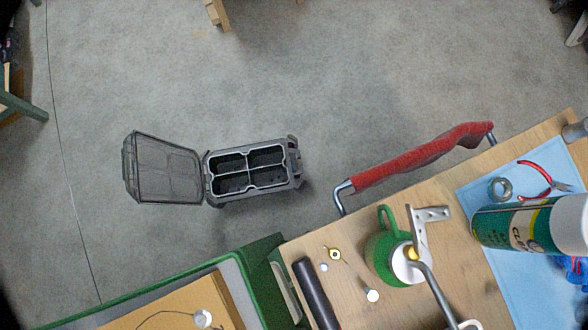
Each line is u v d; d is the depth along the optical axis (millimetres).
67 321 319
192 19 1376
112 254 1149
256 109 1276
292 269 362
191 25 1369
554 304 362
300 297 372
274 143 1133
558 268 373
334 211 1184
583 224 205
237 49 1338
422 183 401
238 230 1170
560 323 356
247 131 1256
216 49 1339
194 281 301
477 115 1268
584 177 402
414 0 1395
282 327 402
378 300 370
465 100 1283
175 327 291
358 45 1340
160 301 296
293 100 1284
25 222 1174
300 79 1305
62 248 1152
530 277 372
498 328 360
